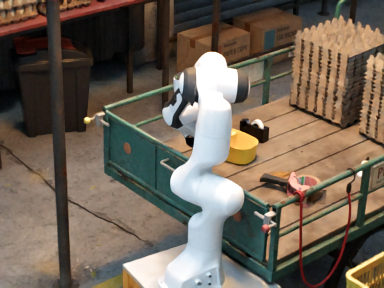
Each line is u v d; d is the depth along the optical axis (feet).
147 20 19.343
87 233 13.828
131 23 17.745
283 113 13.135
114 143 11.420
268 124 12.808
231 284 9.840
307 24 22.253
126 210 14.441
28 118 16.365
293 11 21.817
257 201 9.539
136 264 10.123
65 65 16.009
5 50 16.920
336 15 13.801
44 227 13.944
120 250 13.450
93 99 18.092
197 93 9.102
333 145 12.288
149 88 18.635
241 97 9.215
